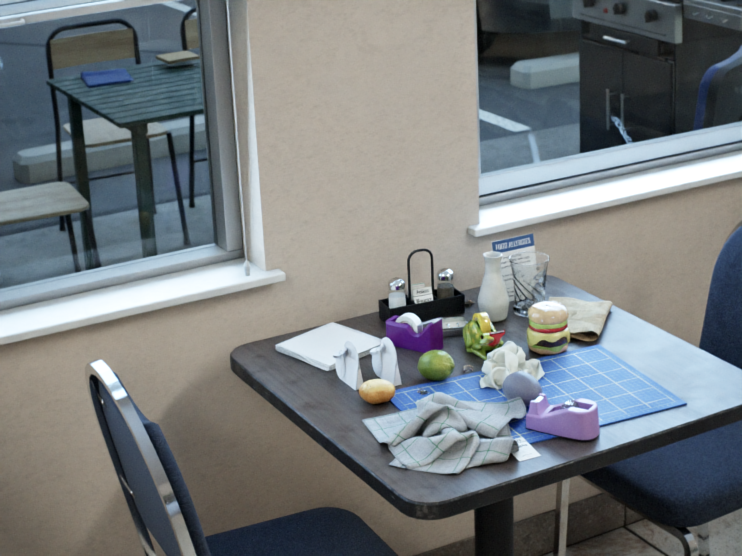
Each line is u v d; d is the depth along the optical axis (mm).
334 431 2594
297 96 2941
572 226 3356
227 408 3063
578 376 2750
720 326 3230
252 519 3168
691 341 3633
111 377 2430
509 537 2897
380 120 3045
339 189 3045
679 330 3603
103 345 2891
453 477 2417
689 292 3584
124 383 2936
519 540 3536
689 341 3630
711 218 3552
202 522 3111
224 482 3109
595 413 2504
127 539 3036
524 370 2736
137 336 2921
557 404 2569
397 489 2389
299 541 2793
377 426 2601
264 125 2925
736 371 2739
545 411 2555
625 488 2978
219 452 3083
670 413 2592
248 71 2893
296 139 2967
